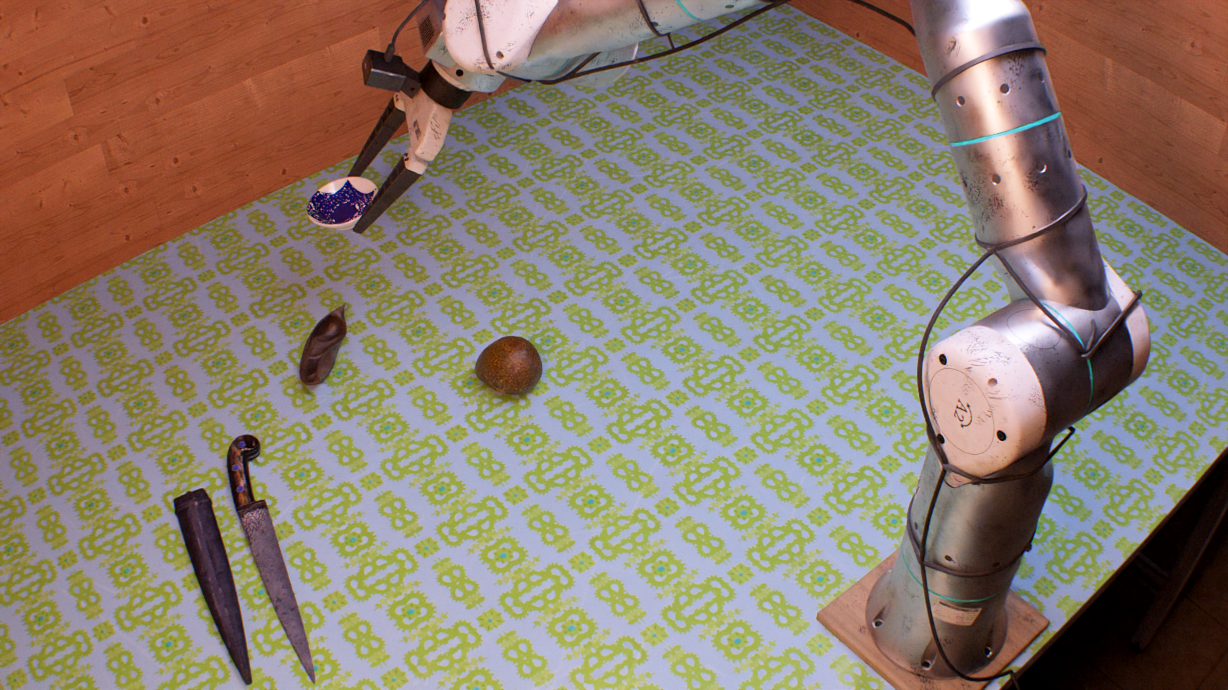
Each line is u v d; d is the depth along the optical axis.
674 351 1.545
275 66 1.691
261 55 1.664
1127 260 1.694
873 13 2.118
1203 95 1.620
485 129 1.940
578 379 1.507
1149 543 2.405
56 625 1.204
